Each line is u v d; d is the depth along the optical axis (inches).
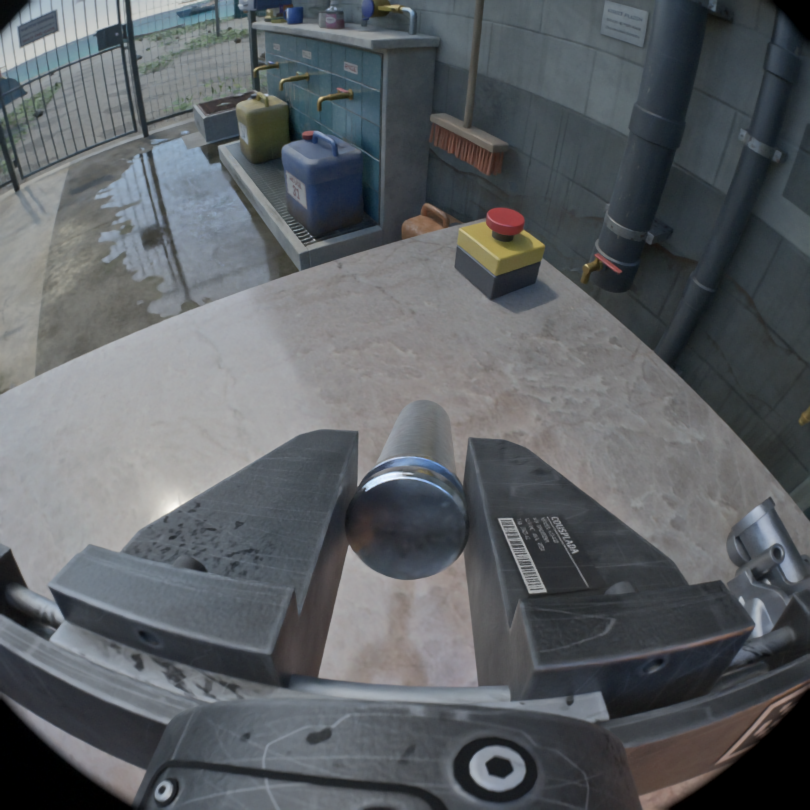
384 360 16.89
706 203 32.78
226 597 2.02
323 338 17.53
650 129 29.10
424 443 5.28
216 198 88.64
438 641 10.38
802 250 25.68
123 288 68.16
